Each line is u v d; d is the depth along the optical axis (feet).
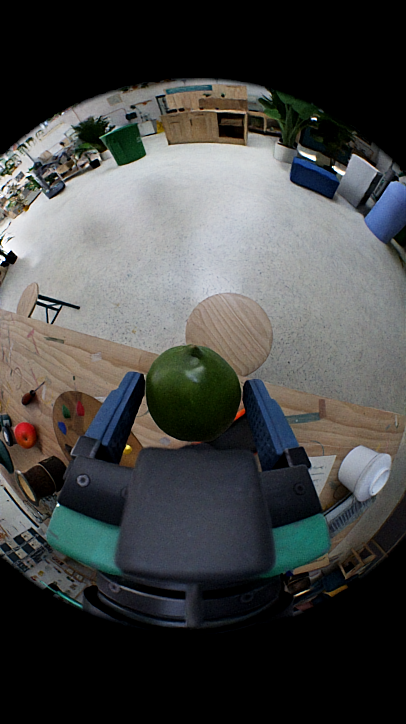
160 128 5.471
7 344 1.202
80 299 3.992
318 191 3.462
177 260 3.735
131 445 0.903
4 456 1.006
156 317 3.634
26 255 5.091
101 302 3.873
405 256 2.713
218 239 3.682
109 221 4.281
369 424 0.729
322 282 3.266
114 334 3.722
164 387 0.295
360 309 3.059
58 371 1.035
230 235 3.660
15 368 1.135
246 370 1.843
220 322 1.942
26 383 1.087
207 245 3.694
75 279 4.124
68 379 1.015
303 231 3.451
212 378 0.292
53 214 5.290
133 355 0.968
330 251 3.301
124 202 4.352
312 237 3.403
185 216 3.895
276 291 3.385
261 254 3.513
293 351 3.221
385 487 2.097
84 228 4.448
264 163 3.994
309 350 3.176
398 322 2.777
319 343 3.158
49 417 1.014
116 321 3.751
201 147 4.634
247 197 3.774
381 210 1.857
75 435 0.955
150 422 0.917
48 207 5.758
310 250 3.376
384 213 1.811
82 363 1.010
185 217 3.889
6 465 0.983
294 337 3.245
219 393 0.289
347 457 0.703
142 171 4.652
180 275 3.679
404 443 2.229
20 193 5.069
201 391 0.280
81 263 4.176
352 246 3.212
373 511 1.959
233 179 3.952
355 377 2.943
